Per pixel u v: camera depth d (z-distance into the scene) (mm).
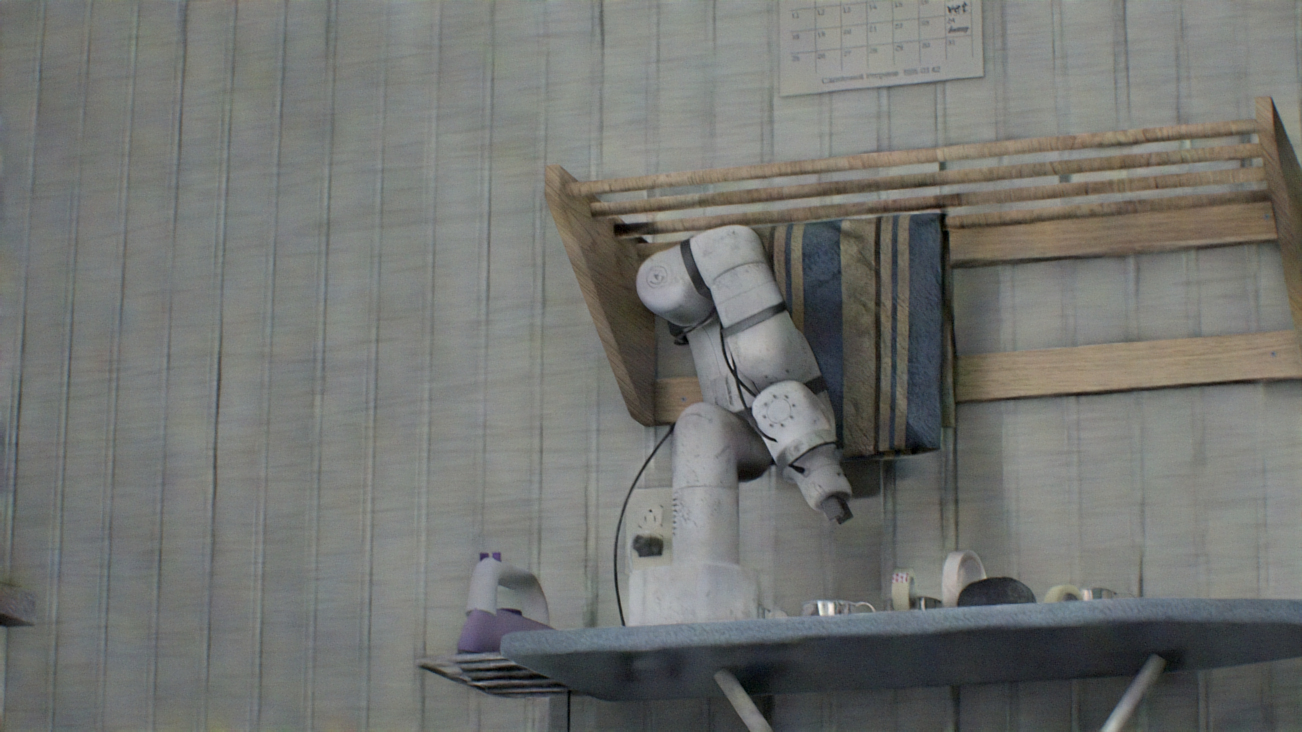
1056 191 3905
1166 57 4101
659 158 4302
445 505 4281
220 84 4558
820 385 3849
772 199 3933
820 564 4090
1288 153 3754
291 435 4383
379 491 4318
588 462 4229
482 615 3882
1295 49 4045
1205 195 3935
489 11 4442
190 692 4339
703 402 3841
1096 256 4060
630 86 4342
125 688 4374
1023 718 3954
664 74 4330
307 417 4381
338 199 4448
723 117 4286
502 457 4271
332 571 4313
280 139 4502
